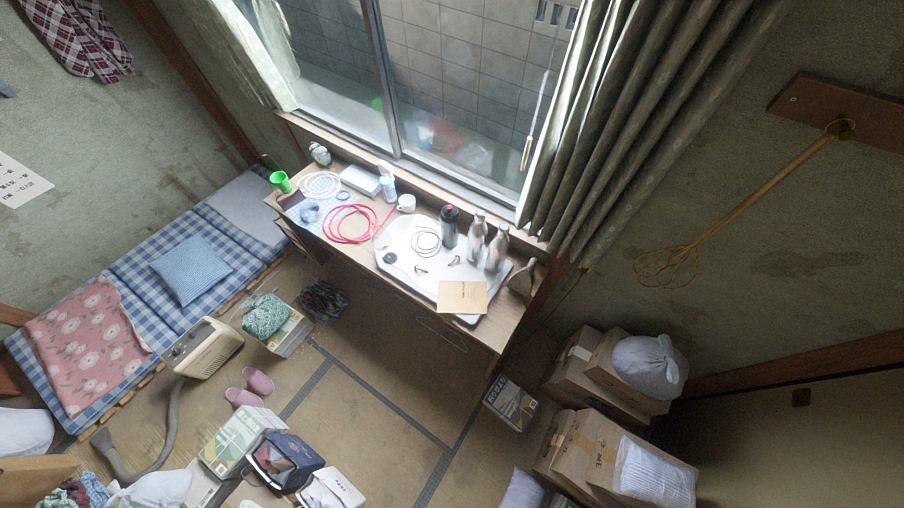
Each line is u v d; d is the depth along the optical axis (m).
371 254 1.426
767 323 0.960
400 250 1.401
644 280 1.127
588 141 0.774
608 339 1.316
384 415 1.728
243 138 2.479
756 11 0.467
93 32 1.535
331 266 2.229
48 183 1.723
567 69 0.637
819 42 0.497
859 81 0.503
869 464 0.754
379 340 1.950
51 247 1.859
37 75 1.521
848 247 0.685
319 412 1.732
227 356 1.840
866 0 0.443
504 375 1.716
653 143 0.666
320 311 1.971
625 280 1.185
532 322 1.969
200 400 1.756
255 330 1.633
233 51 1.424
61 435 1.654
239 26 1.252
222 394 1.774
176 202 2.327
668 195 0.837
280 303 1.717
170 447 1.609
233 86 1.889
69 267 1.975
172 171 2.211
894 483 0.694
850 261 0.703
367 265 1.395
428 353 1.911
